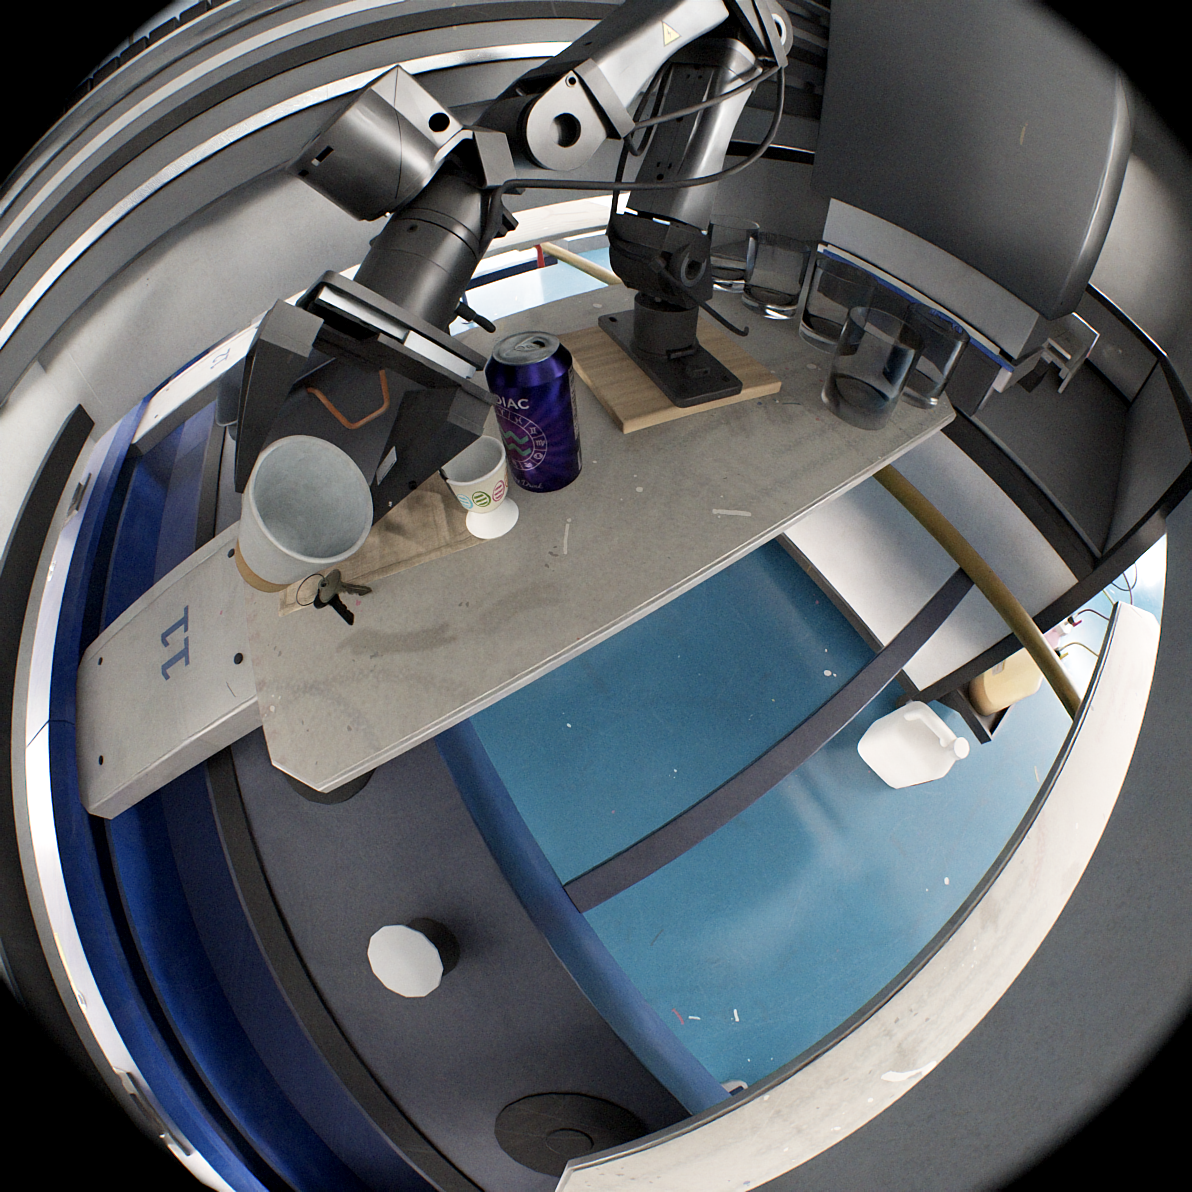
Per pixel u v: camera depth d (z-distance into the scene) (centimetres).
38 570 25.0
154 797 35.2
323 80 18.3
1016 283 36.8
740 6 11.2
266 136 20.2
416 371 20.4
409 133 12.1
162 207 17.8
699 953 79.4
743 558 133.7
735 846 92.8
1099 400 72.2
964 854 83.0
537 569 31.9
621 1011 26.3
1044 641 49.0
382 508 24.3
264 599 31.2
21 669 18.1
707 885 88.3
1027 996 8.2
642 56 14.1
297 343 13.9
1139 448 49.2
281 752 24.8
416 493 36.0
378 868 28.1
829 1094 12.0
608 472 36.5
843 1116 10.5
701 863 91.2
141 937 18.0
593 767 104.3
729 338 45.3
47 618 28.0
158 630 32.7
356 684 27.6
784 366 45.0
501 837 34.2
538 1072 19.4
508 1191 10.1
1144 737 14.8
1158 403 44.1
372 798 31.1
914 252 51.2
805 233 101.8
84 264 13.8
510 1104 17.1
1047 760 91.6
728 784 47.5
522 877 31.7
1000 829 84.2
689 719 109.8
